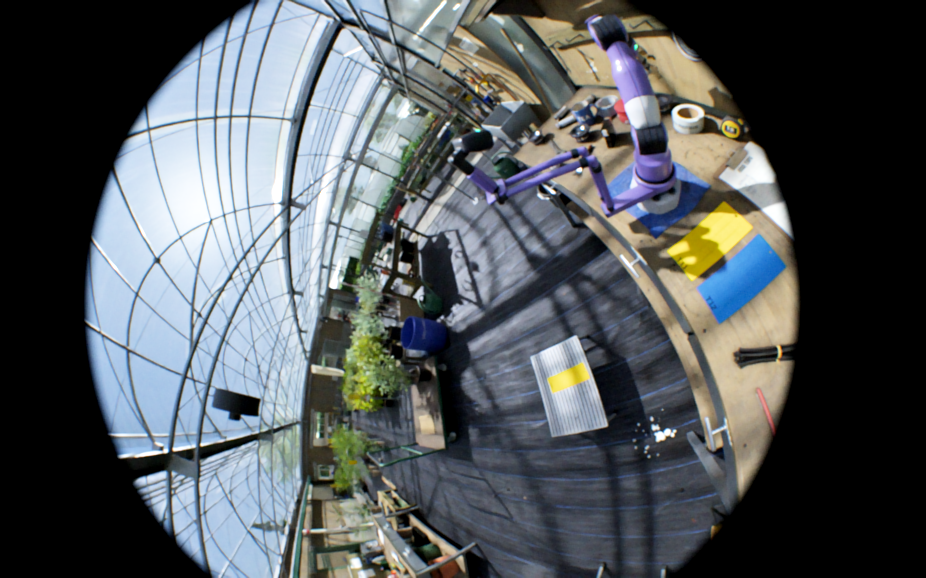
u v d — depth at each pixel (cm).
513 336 154.2
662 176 16.5
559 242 131.2
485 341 181.7
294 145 151.3
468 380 187.3
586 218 92.1
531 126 130.6
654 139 11.7
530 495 86.7
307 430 780.3
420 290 353.5
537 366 100.3
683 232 18.6
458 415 184.2
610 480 51.2
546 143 59.9
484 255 214.4
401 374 185.4
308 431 780.6
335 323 1296.4
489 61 60.3
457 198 316.3
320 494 580.3
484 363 175.0
